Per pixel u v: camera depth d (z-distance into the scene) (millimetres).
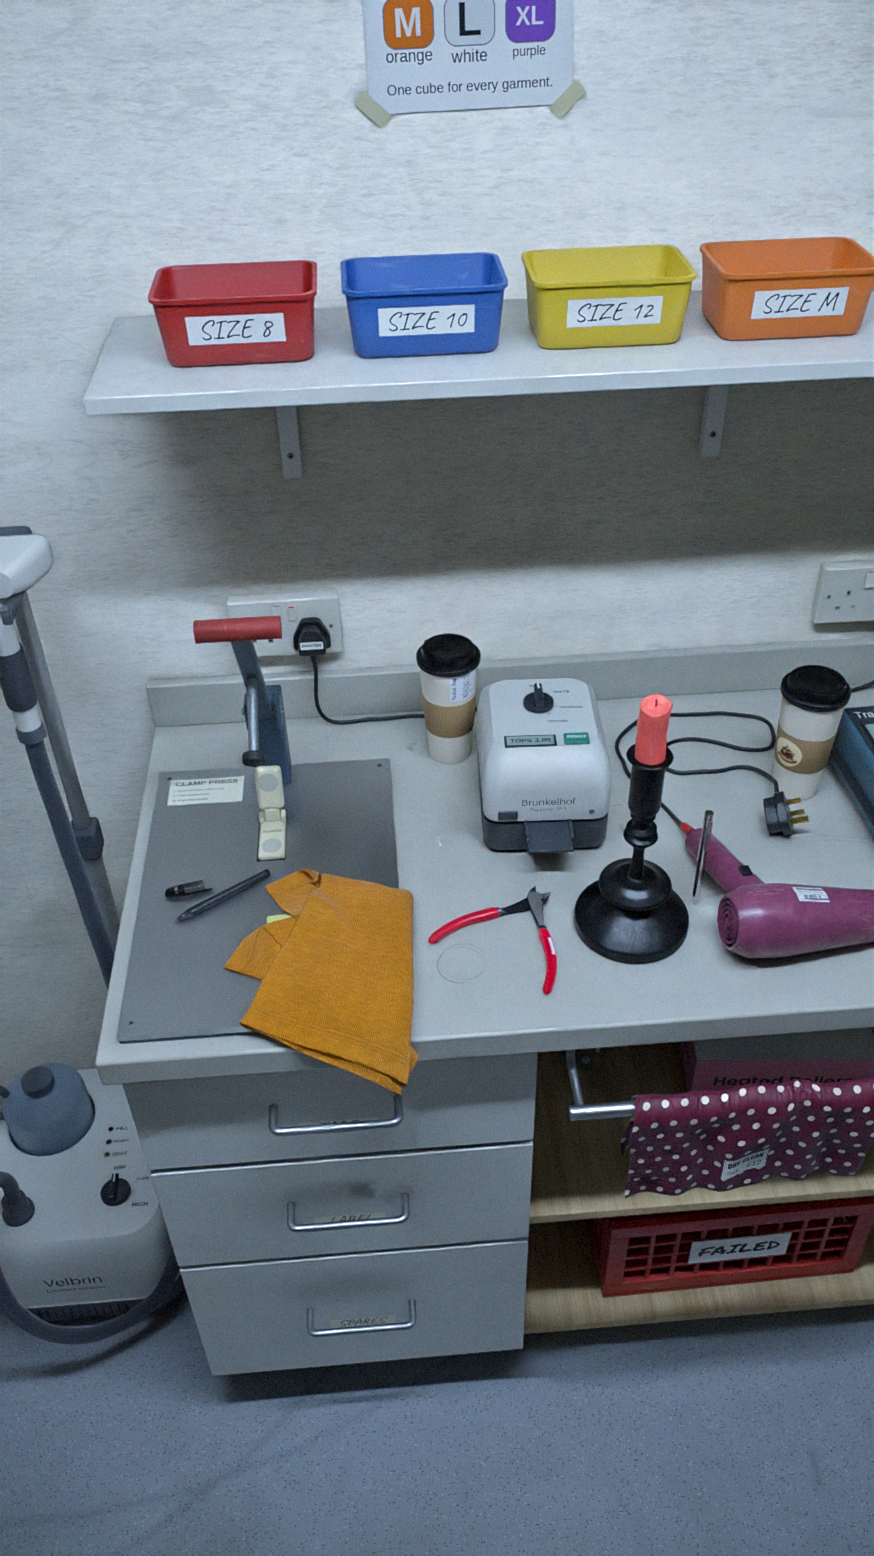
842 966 1318
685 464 1514
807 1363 1873
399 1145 1412
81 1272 1830
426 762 1611
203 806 1524
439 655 1509
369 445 1466
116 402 1162
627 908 1306
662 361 1203
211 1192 1443
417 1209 1502
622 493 1533
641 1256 1790
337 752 1631
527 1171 1467
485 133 1258
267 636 1249
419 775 1589
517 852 1470
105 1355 1904
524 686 1503
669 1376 1861
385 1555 1680
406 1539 1695
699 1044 1712
